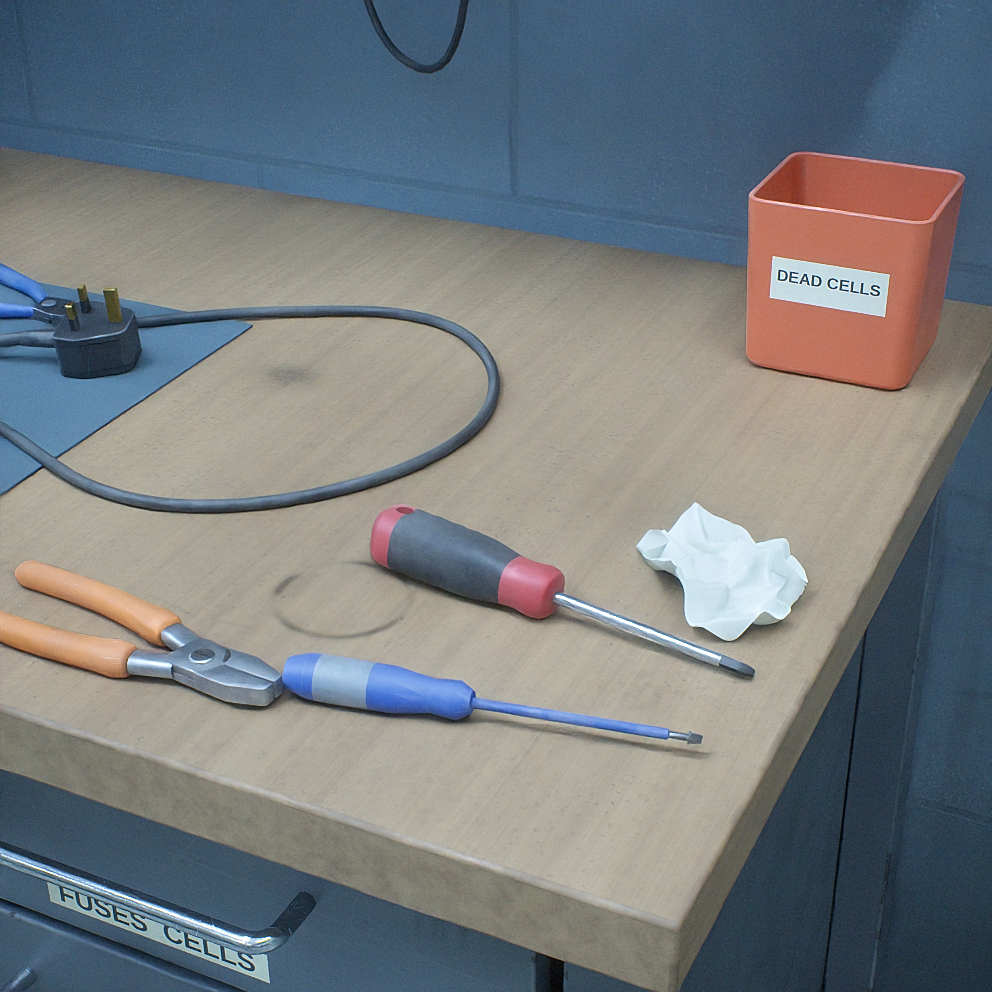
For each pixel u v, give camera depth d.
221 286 1.164
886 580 0.877
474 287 1.158
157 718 0.735
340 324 1.105
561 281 1.165
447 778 0.697
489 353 1.047
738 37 1.122
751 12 1.111
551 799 0.685
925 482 0.927
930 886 1.374
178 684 0.756
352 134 1.290
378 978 0.759
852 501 0.894
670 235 1.210
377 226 1.263
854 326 0.995
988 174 1.090
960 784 1.315
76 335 1.018
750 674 0.751
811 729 0.775
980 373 1.035
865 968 1.348
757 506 0.891
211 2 1.292
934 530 1.143
